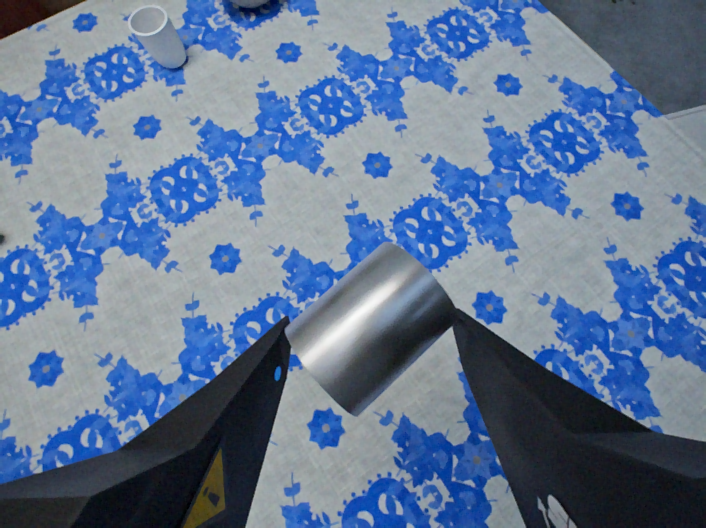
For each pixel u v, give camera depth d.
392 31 0.414
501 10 0.422
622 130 0.373
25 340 0.315
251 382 0.083
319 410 0.297
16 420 0.297
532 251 0.336
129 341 0.315
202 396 0.075
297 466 0.285
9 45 0.412
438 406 0.297
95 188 0.358
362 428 0.293
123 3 0.429
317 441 0.291
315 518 0.275
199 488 0.062
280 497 0.279
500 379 0.082
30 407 0.299
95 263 0.335
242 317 0.320
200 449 0.063
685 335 0.313
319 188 0.356
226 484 0.072
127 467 0.052
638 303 0.321
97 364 0.309
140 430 0.294
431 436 0.291
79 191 0.357
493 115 0.380
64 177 0.362
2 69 0.402
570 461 0.060
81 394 0.302
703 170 0.359
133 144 0.372
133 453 0.059
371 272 0.100
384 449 0.289
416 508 0.277
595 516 0.055
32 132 0.378
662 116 0.378
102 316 0.321
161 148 0.371
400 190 0.355
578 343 0.311
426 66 0.399
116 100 0.389
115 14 0.424
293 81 0.394
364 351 0.090
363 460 0.286
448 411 0.296
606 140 0.370
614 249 0.336
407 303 0.093
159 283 0.329
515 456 0.080
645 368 0.305
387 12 0.422
